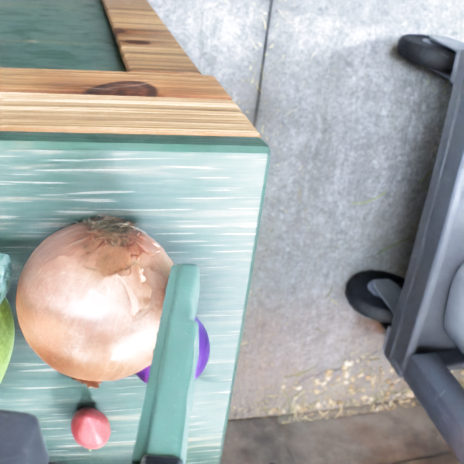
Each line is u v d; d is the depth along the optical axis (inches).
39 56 18.46
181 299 9.69
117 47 20.42
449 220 31.10
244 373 43.44
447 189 31.09
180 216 12.87
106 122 13.07
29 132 12.11
